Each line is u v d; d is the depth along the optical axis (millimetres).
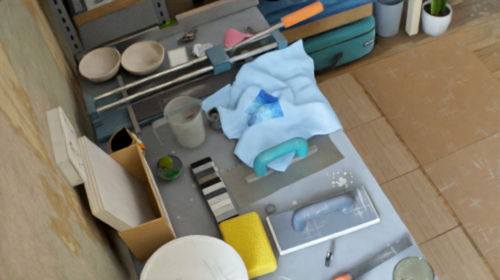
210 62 1545
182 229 1269
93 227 1112
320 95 1455
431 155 2207
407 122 2321
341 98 2442
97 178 1082
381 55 2577
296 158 1333
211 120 1396
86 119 1685
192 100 1467
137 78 1580
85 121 1643
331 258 1164
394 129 2311
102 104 1506
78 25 2049
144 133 1453
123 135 1369
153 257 1061
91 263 953
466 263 1910
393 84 2457
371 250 1181
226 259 1043
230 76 1503
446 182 2123
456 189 2099
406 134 2285
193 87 1495
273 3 2127
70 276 778
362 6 2331
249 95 1453
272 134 1374
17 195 683
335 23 2354
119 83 1525
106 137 1439
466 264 1908
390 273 1143
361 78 2499
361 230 1213
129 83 1460
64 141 1027
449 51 2543
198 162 1354
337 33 2385
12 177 691
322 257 1186
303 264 1182
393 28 2599
